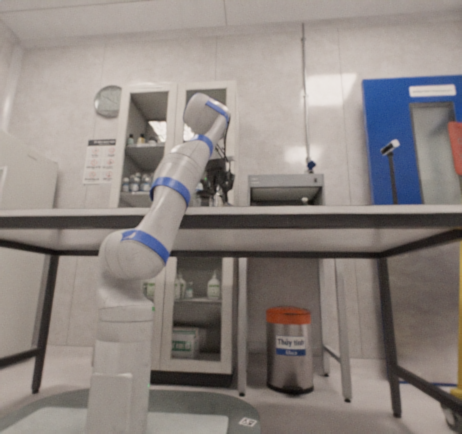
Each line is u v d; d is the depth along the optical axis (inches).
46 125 102.13
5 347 74.00
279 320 64.34
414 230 36.42
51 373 71.54
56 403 23.69
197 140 26.06
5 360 50.96
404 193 78.44
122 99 80.49
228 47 101.94
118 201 74.12
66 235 45.34
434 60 93.39
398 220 28.54
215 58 101.46
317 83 95.58
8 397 55.86
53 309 87.58
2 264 73.14
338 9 95.14
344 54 96.96
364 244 48.14
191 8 95.74
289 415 50.56
